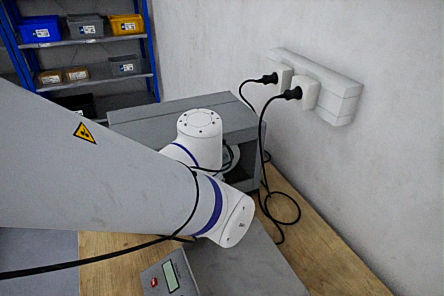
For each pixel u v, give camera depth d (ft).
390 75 2.021
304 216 3.036
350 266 2.557
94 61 10.604
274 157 3.854
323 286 2.400
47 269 0.670
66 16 9.484
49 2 9.093
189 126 1.883
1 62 9.418
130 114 2.833
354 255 2.651
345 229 2.858
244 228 1.629
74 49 10.112
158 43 9.111
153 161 0.926
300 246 2.725
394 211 2.263
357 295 2.341
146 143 2.409
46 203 0.608
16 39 8.242
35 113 0.577
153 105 3.005
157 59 9.898
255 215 3.038
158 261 2.347
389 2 1.905
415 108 1.911
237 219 1.484
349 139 2.523
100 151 0.710
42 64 9.947
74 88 10.824
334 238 2.807
